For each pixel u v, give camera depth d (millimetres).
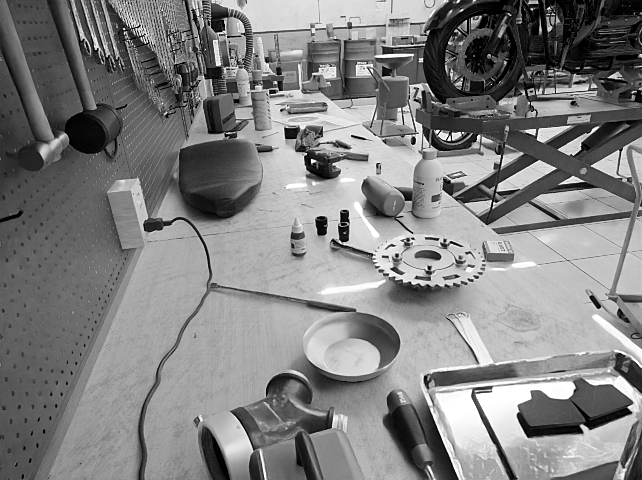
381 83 4978
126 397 647
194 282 930
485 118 2639
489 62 2756
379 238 1071
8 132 578
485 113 2782
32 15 633
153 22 1426
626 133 2966
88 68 838
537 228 3047
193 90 2301
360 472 362
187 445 568
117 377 686
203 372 686
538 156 2871
